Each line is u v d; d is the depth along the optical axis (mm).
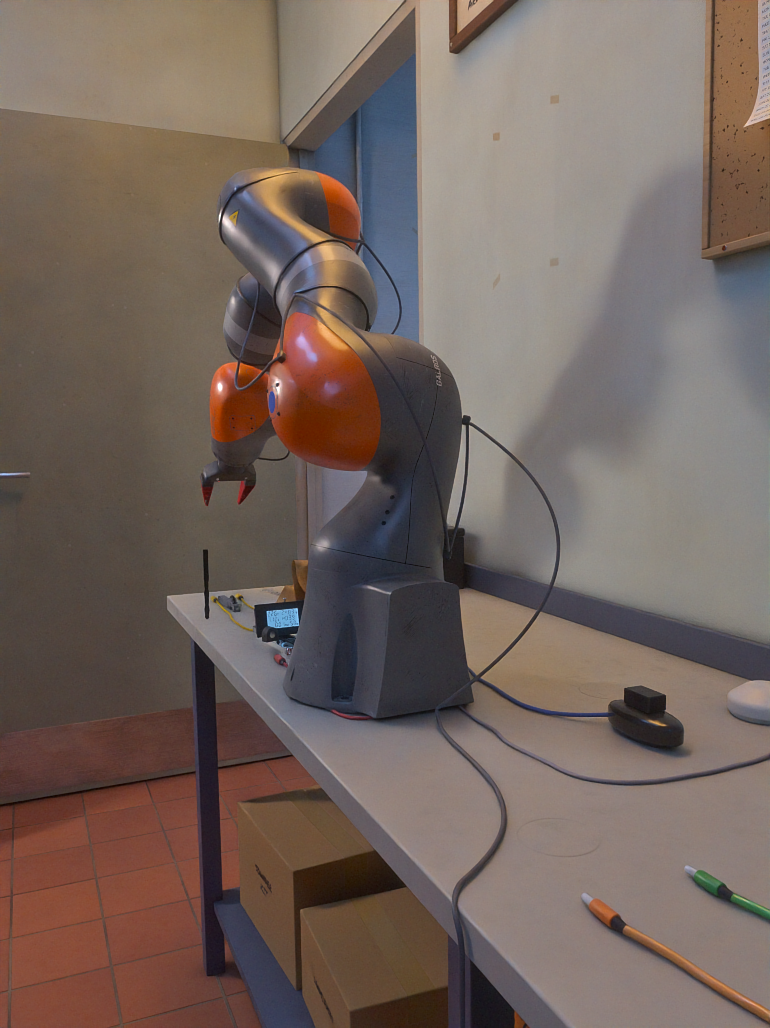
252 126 2867
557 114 1442
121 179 2612
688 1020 464
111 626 2710
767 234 1031
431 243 1899
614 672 1141
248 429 1544
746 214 1064
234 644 1327
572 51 1395
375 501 1041
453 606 983
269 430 1566
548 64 1458
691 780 784
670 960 514
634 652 1243
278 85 2890
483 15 1605
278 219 1185
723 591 1152
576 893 595
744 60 1054
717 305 1136
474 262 1727
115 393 2657
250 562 2879
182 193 2690
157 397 2710
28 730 2632
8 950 1878
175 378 2728
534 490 1567
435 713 949
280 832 1602
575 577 1463
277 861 1528
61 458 2608
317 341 1004
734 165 1077
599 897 589
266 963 1560
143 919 1994
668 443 1236
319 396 966
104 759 2734
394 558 1005
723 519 1146
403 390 955
